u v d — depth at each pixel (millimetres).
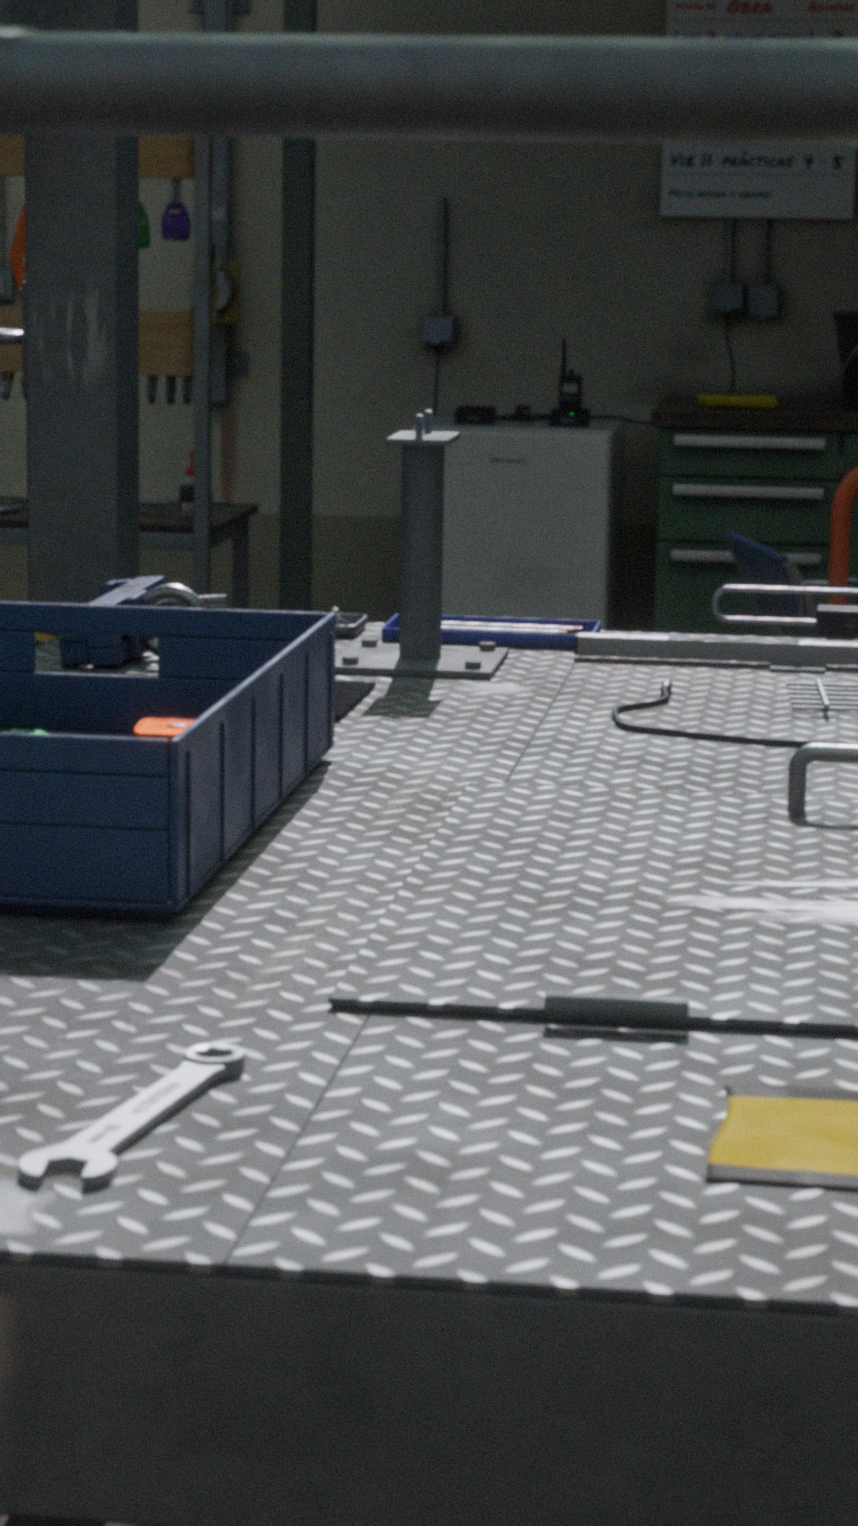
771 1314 1281
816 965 1803
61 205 3144
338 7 7896
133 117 1250
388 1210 1381
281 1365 1315
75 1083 1570
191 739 1922
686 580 7420
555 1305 1292
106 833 1900
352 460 8106
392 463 8093
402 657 2973
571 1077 1594
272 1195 1399
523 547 7480
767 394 7923
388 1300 1303
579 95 1219
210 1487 1330
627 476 8012
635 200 7880
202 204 5982
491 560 7496
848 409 7466
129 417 3227
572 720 2681
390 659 2963
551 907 1940
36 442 3193
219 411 8132
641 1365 1292
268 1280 1310
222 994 1748
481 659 2972
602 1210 1386
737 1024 1686
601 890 1990
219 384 8056
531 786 2337
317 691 2391
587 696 2811
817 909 1939
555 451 7426
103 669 2925
